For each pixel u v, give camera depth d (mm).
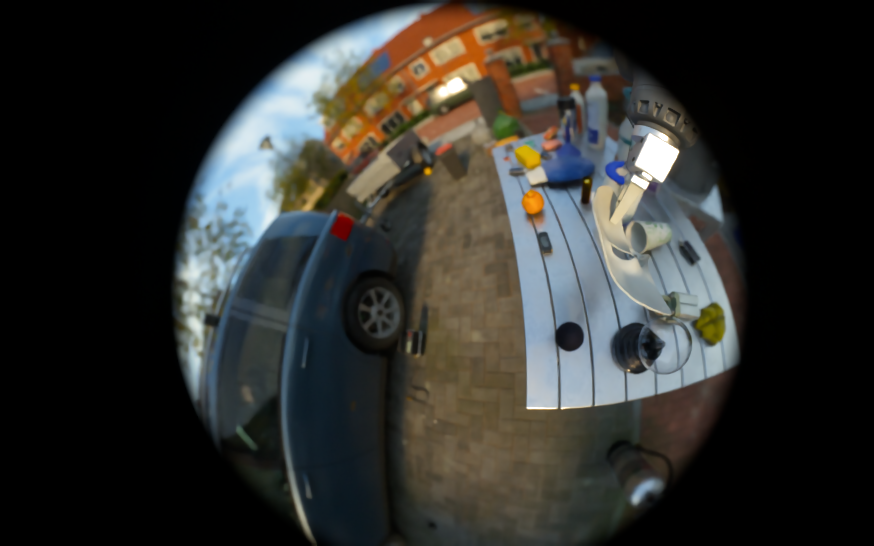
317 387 681
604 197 158
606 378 228
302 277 758
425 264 1693
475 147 2300
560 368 285
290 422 468
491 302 1189
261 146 1923
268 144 2078
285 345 601
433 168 2703
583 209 366
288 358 588
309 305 762
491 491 644
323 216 943
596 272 307
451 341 1232
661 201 235
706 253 138
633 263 137
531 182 471
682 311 138
